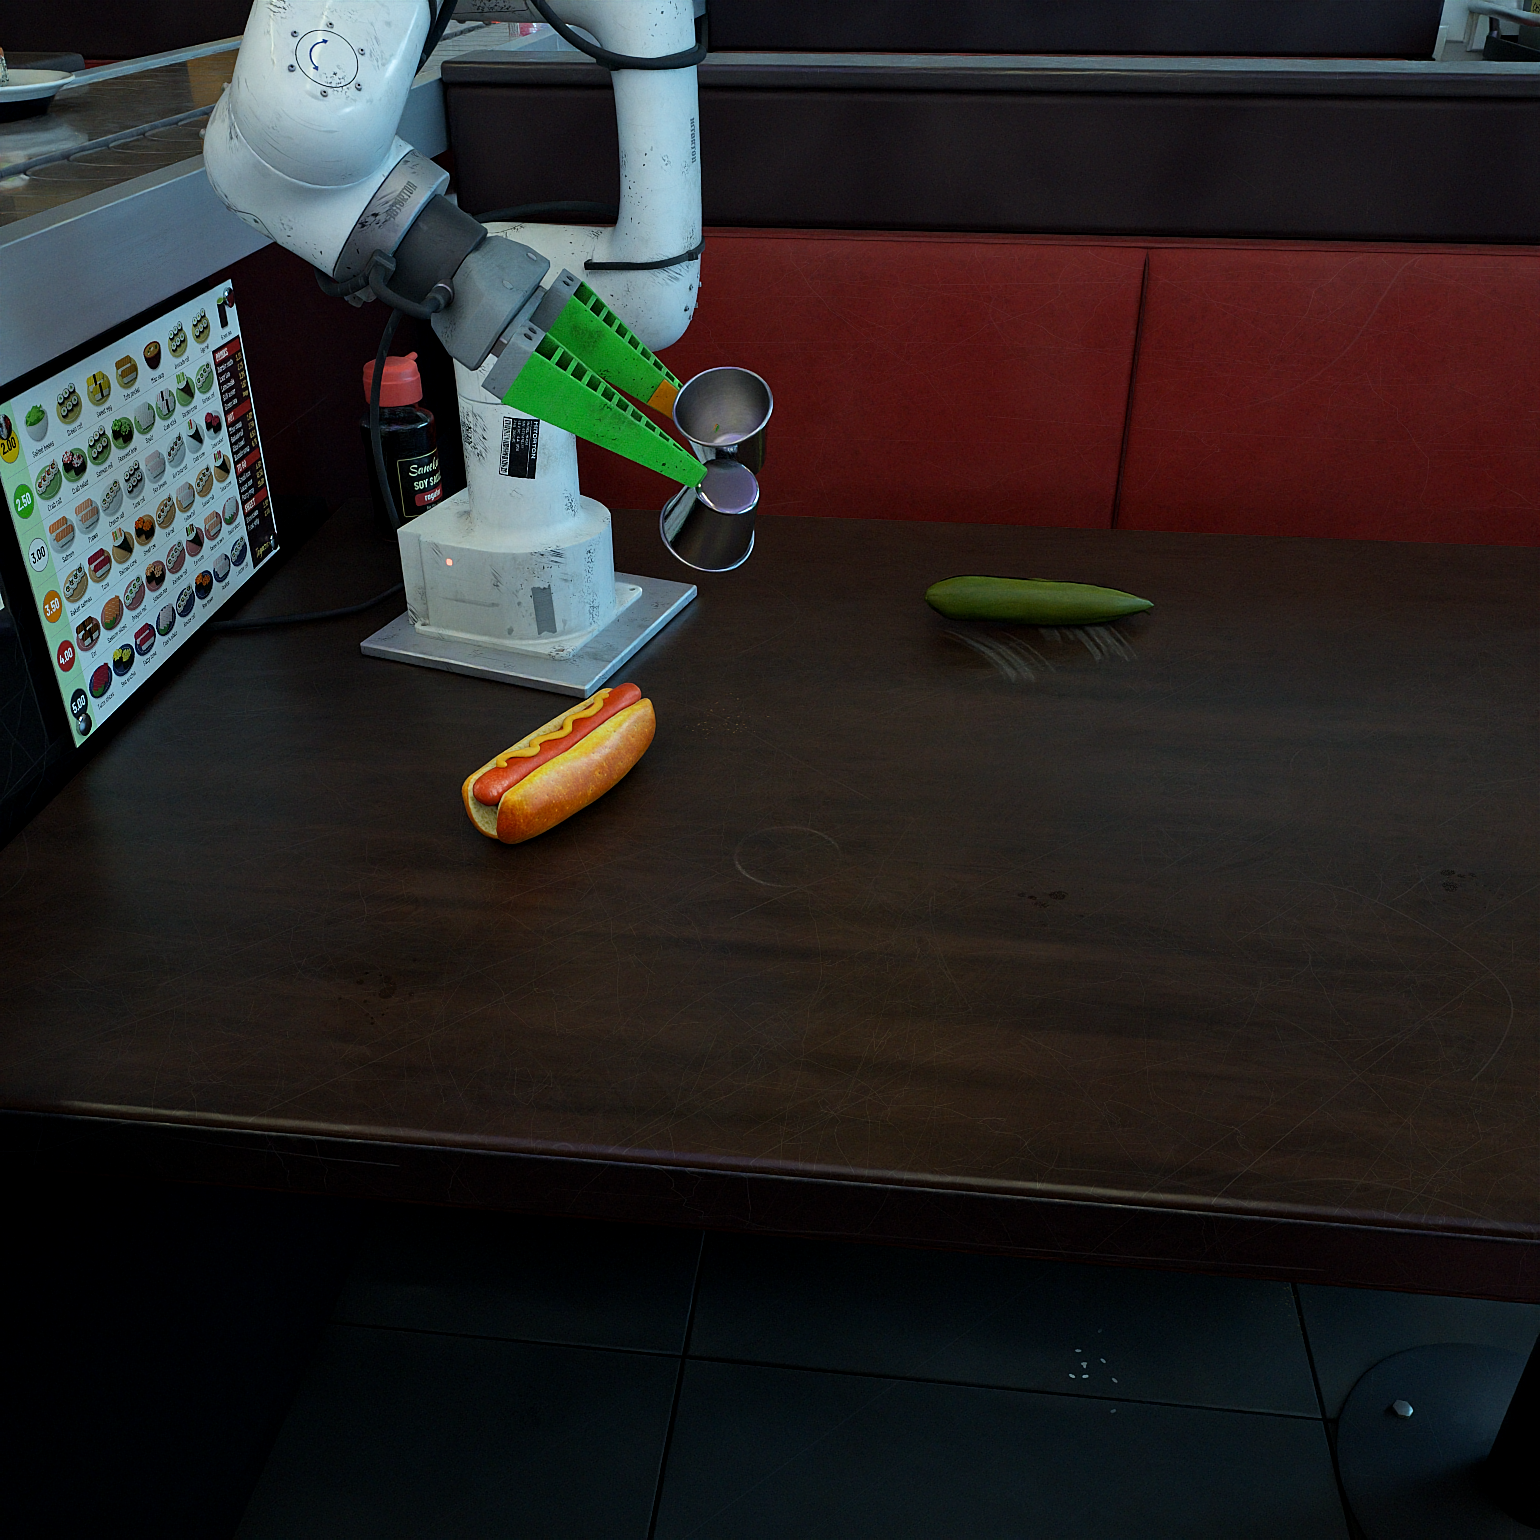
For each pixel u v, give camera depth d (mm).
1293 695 1031
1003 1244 661
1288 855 863
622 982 764
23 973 770
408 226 727
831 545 1263
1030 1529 1283
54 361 913
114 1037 727
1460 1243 629
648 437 756
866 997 753
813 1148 664
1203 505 1612
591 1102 689
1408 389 1525
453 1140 671
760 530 1292
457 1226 1571
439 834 882
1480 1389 1390
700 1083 700
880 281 1532
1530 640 1105
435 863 856
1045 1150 663
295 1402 1390
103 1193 1031
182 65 1649
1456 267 1468
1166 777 937
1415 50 3002
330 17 671
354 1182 689
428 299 715
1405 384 1523
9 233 851
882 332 1556
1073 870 850
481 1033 730
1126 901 824
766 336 1572
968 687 1042
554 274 949
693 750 966
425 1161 676
